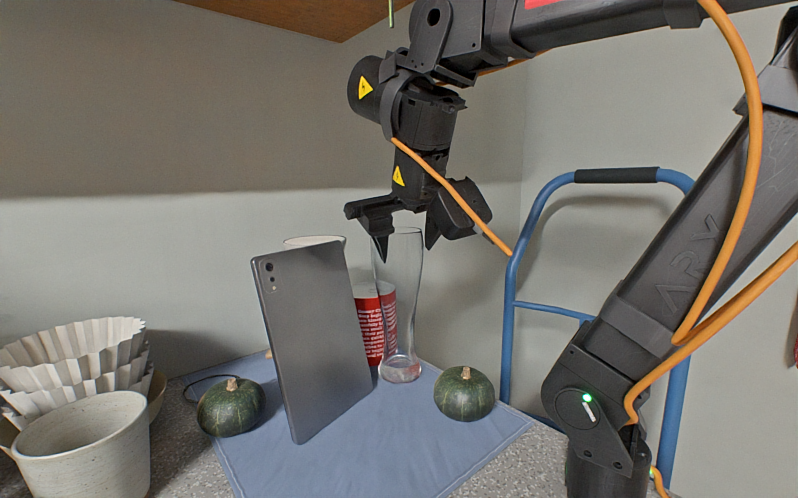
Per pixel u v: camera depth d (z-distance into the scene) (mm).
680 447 838
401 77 336
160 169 489
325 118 631
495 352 1093
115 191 462
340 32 568
